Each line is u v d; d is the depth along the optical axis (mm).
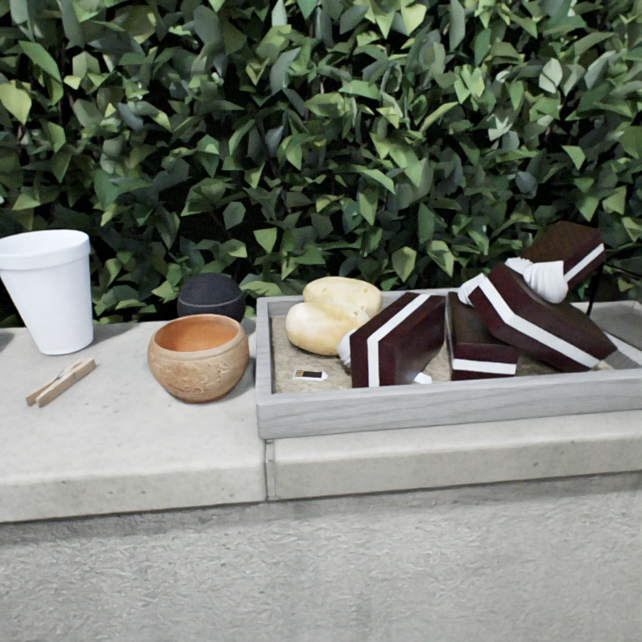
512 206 884
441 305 433
